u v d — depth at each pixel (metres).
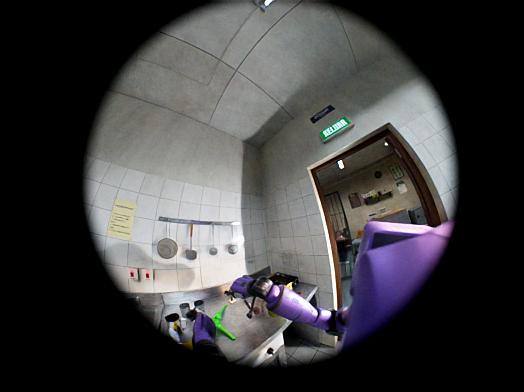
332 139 0.833
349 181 3.620
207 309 0.289
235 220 0.990
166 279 0.307
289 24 0.272
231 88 0.826
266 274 0.881
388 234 0.097
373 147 2.023
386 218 1.933
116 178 0.266
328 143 0.861
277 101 1.064
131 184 0.369
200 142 1.027
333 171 3.241
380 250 0.063
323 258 0.633
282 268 0.878
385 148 2.052
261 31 0.333
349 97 0.704
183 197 0.701
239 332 0.167
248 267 0.818
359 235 2.575
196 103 0.860
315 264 0.659
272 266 0.982
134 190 0.381
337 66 0.592
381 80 0.396
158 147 0.623
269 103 1.081
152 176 0.532
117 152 0.283
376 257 0.056
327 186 4.380
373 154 2.368
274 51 0.520
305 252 0.769
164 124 0.705
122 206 0.271
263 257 0.995
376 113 0.501
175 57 0.317
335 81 0.767
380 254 0.056
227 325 0.201
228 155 1.285
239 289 0.333
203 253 0.619
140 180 0.439
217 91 0.815
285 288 0.287
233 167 1.270
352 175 3.559
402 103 0.296
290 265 0.827
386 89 0.382
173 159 0.726
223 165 1.167
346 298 0.668
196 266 0.522
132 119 0.394
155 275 0.266
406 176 1.778
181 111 0.870
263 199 1.423
